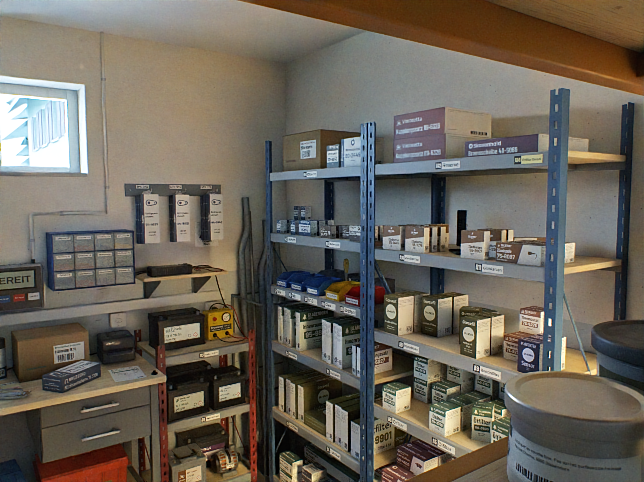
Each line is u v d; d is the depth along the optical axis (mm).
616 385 340
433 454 2339
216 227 3273
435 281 2583
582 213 2007
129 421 2576
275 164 3652
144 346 3055
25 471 2866
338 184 3227
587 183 1986
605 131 1923
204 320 3195
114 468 2662
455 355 1956
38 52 2780
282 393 3053
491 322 1945
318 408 2947
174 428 2895
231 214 3483
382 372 2526
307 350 2895
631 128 1826
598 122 1941
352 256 3151
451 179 2513
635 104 1835
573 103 2014
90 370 2561
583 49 398
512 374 1759
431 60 2578
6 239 2748
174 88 3211
